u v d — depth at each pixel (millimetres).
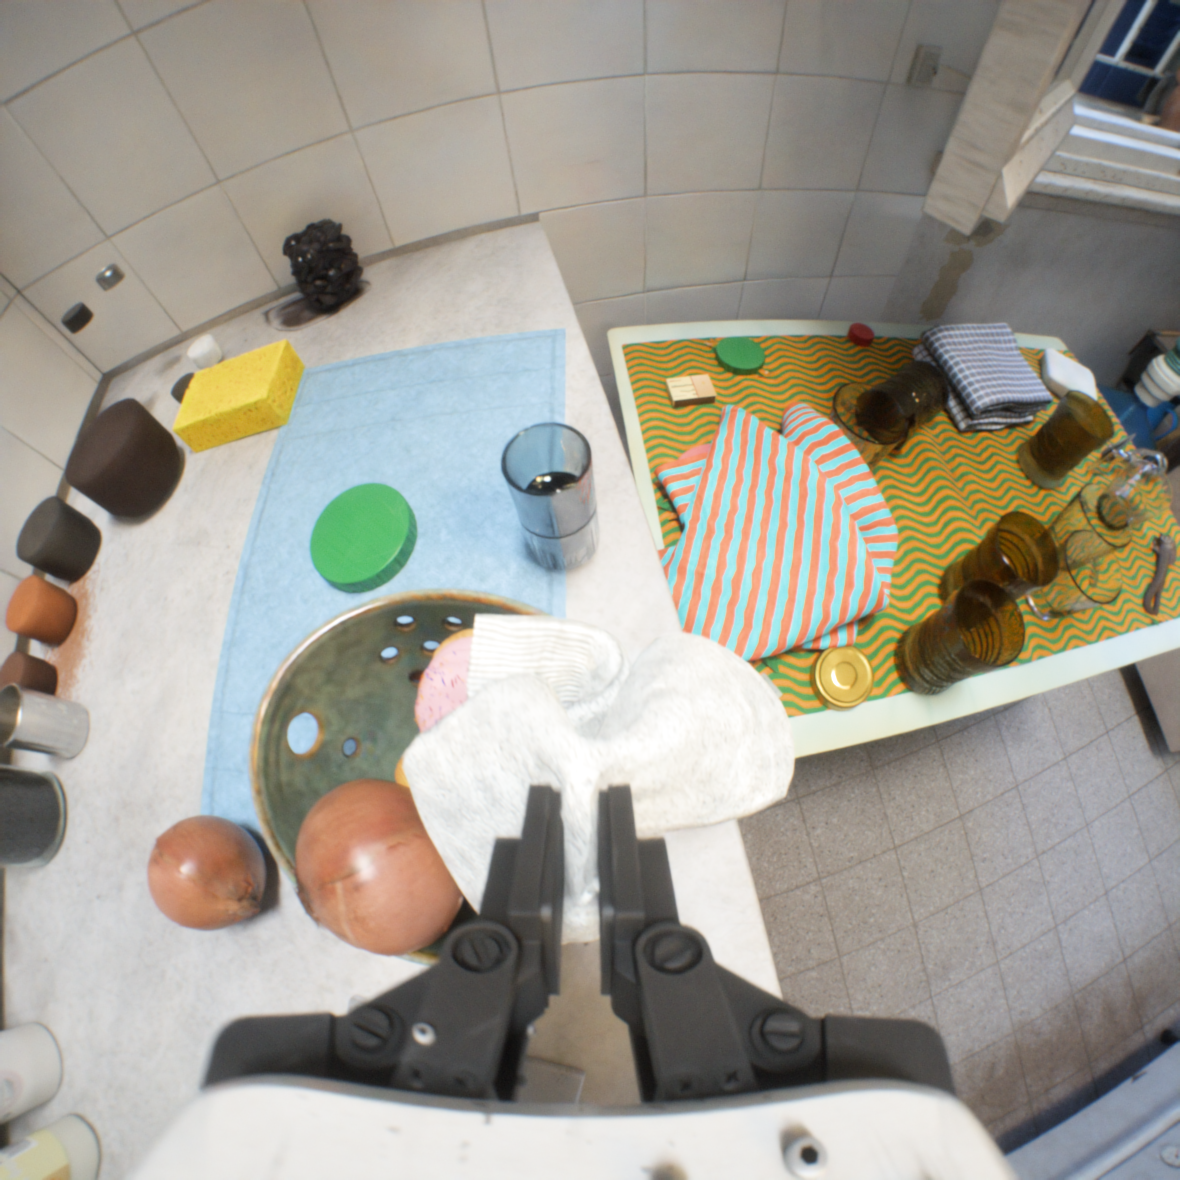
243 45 262
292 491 383
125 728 311
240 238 422
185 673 327
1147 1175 419
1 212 278
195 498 394
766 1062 53
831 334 651
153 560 371
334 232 411
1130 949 819
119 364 486
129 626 347
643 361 635
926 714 444
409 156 409
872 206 554
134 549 379
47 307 378
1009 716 1121
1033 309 774
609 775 111
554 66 357
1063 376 576
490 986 62
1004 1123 702
